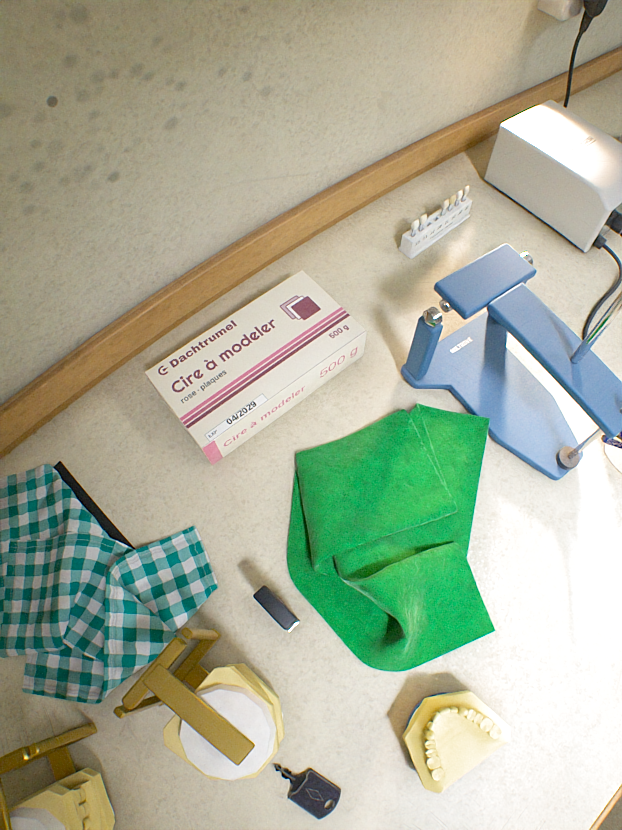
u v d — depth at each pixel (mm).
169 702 286
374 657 381
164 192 394
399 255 565
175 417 472
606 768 348
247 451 460
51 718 352
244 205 475
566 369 368
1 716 350
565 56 668
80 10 242
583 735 360
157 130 343
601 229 542
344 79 431
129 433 464
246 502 440
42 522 420
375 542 411
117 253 405
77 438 460
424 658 386
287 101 408
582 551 428
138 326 471
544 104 572
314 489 428
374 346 512
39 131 278
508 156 565
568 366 369
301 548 421
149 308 465
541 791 341
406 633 367
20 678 364
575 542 432
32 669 367
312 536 409
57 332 416
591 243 560
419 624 390
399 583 380
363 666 385
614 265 578
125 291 444
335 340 460
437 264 562
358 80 444
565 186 531
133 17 265
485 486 453
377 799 339
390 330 521
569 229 568
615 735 359
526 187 577
